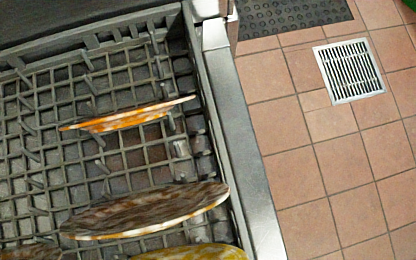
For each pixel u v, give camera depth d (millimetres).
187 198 606
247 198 676
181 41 780
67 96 750
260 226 662
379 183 1567
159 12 690
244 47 1744
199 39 781
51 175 706
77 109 742
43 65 742
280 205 1549
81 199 694
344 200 1551
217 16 779
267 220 664
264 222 663
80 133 729
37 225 679
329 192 1562
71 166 711
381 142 1617
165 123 733
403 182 1566
